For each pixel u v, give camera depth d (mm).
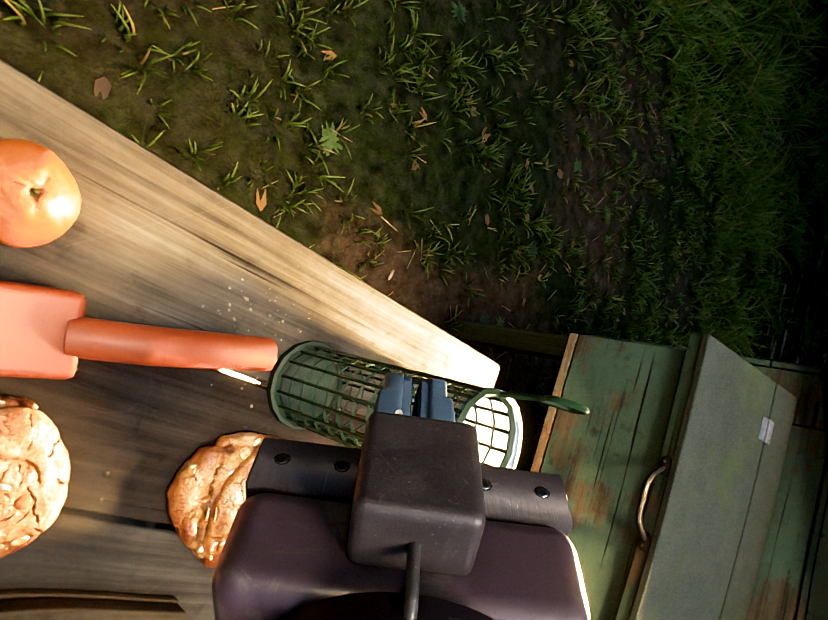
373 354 541
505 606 136
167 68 1071
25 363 290
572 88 2182
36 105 317
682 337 3370
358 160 1445
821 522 1048
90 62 967
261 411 456
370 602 124
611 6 2353
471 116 1755
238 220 423
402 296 1618
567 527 164
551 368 2308
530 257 2098
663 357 1032
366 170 1467
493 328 1699
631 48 2530
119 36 997
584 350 1131
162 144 1084
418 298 1669
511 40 1862
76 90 957
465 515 132
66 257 340
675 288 3280
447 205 1720
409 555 131
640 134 2687
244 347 363
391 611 122
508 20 1838
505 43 1840
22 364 289
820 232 6617
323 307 490
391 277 1573
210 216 407
